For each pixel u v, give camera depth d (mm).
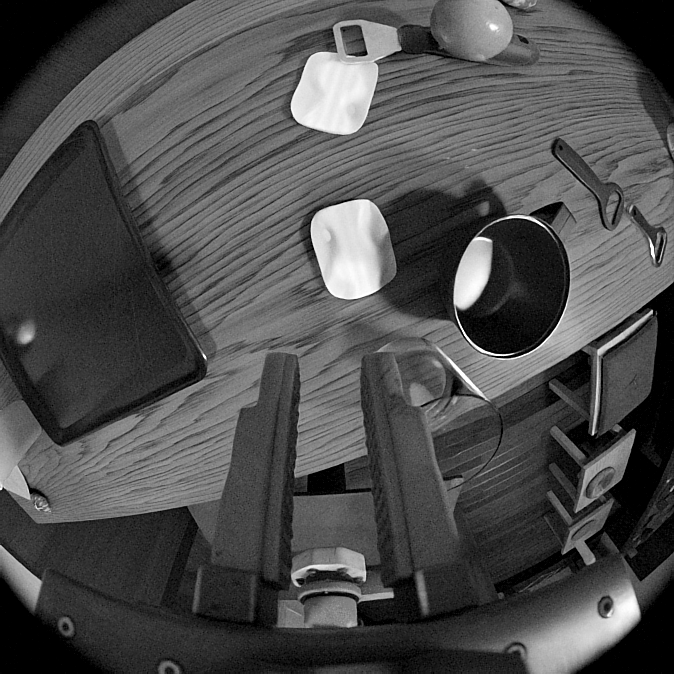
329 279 215
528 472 1526
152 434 271
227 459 284
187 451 280
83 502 323
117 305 216
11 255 184
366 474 1412
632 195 199
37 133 148
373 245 211
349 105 176
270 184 198
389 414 78
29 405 235
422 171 198
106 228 192
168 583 838
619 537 1793
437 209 209
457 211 210
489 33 96
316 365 250
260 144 186
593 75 151
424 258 223
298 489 1434
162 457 283
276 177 196
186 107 169
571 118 174
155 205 195
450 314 193
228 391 255
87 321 218
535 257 197
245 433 71
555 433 1354
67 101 143
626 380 788
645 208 203
